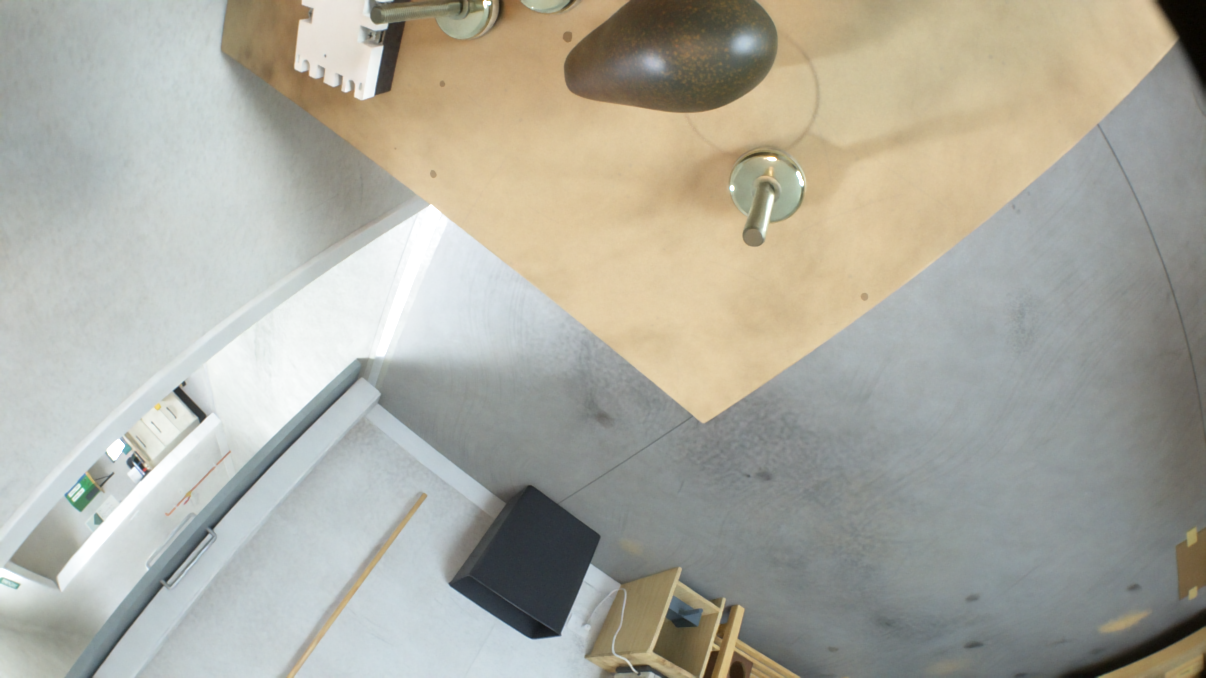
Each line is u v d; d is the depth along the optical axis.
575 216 0.308
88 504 3.200
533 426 1.751
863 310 0.263
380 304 1.684
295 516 1.720
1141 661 0.935
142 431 3.368
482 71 0.266
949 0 0.142
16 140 0.185
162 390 0.580
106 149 0.284
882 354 1.028
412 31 0.262
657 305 0.325
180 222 0.442
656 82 0.178
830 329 0.281
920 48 0.164
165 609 1.209
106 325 0.414
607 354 1.395
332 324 1.903
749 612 1.991
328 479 1.865
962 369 0.946
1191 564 0.746
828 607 1.738
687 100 0.181
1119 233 0.576
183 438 3.673
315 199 0.677
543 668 1.891
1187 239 0.461
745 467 1.446
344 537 1.782
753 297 0.291
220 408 3.461
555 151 0.284
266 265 0.677
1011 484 1.042
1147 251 0.547
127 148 0.306
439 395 1.881
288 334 2.131
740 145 0.237
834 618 1.773
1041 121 0.151
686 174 0.261
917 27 0.158
